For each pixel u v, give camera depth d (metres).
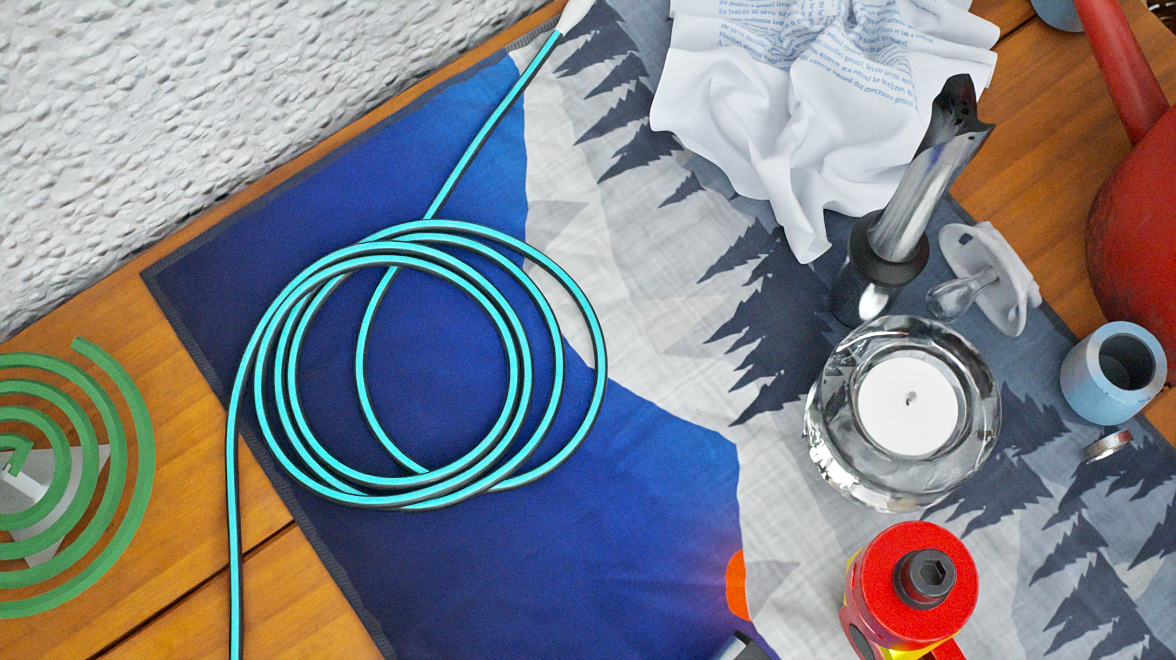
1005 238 0.530
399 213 0.527
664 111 0.537
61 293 0.533
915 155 0.419
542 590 0.473
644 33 0.560
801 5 0.533
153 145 0.496
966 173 0.541
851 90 0.518
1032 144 0.547
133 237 0.536
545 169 0.535
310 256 0.519
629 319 0.511
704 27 0.548
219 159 0.532
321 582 0.474
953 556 0.413
